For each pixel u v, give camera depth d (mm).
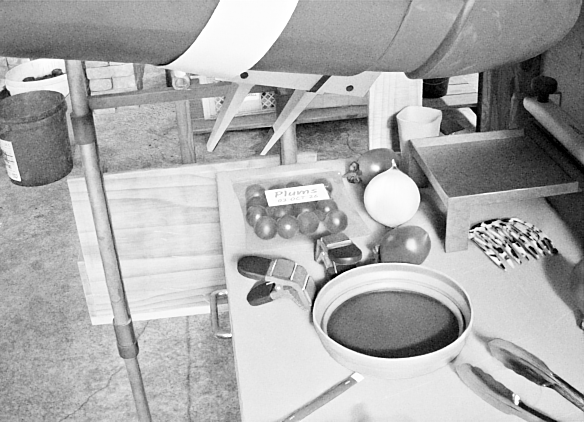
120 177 1275
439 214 1072
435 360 757
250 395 751
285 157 1274
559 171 1025
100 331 2198
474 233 1005
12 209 2911
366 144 3349
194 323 2229
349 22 283
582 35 1170
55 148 3072
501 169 1038
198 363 2062
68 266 2526
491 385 707
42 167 3060
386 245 916
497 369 770
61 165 3126
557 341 804
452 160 1069
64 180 3133
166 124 3649
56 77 3274
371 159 1130
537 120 1168
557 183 965
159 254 1354
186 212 1326
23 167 3040
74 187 1269
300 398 745
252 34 269
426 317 851
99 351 2112
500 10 314
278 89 1224
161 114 3771
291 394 751
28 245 2657
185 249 1358
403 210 1009
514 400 690
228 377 2007
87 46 253
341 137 3428
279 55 287
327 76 552
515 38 334
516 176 1017
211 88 1214
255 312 880
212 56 275
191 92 1211
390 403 734
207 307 1422
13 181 3108
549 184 963
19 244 2665
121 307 1348
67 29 242
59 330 2202
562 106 1274
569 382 743
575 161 1049
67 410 1887
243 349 819
